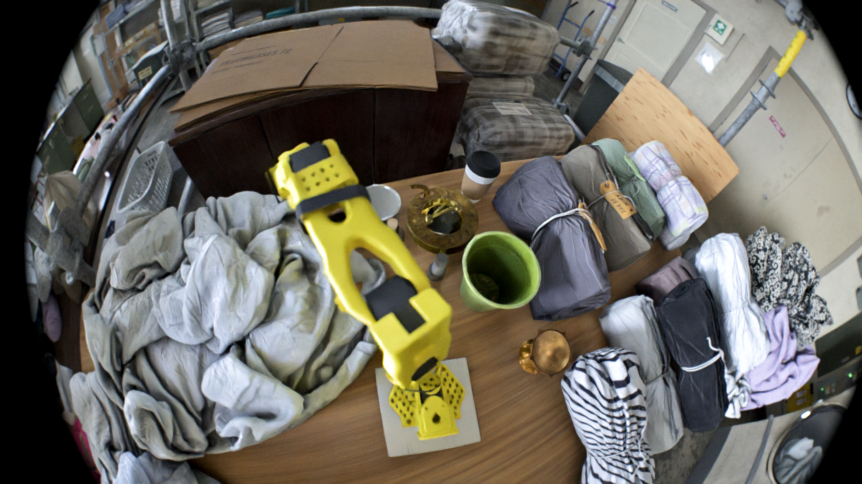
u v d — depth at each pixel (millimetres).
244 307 249
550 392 396
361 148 728
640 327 406
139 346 164
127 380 127
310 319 302
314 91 504
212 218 324
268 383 220
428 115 726
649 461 250
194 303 223
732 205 1613
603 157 537
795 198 870
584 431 304
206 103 404
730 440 815
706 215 466
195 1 952
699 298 323
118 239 208
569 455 339
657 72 1907
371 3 2278
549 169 473
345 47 602
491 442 339
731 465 594
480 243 395
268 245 316
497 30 773
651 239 481
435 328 164
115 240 198
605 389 308
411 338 153
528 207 488
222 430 176
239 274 263
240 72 477
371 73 533
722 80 1251
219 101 417
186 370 203
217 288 238
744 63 920
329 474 261
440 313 165
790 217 962
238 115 437
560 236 430
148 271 221
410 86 532
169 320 199
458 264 479
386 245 188
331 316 323
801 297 322
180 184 1153
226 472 199
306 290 319
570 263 409
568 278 406
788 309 393
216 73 467
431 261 471
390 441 303
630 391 296
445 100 699
